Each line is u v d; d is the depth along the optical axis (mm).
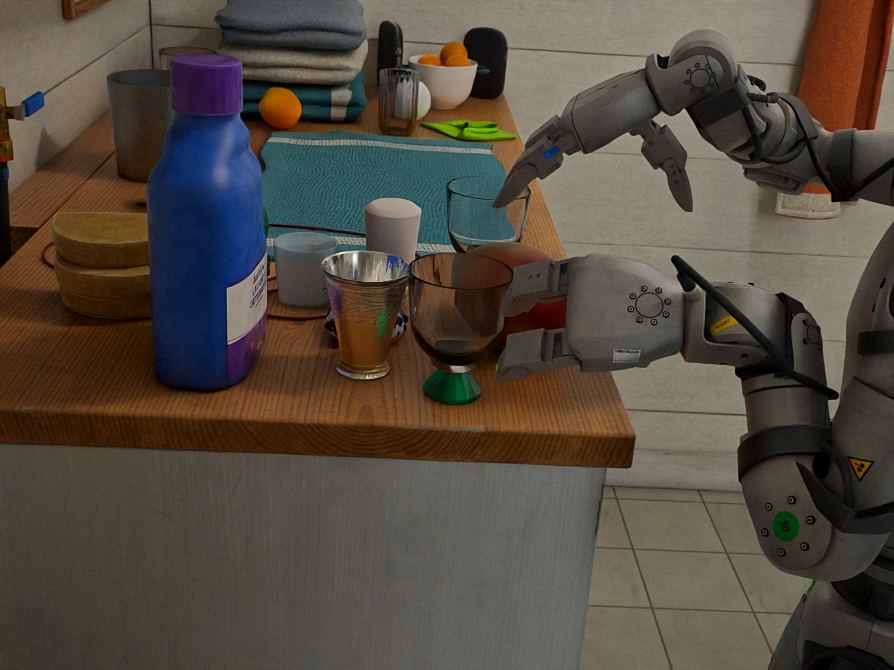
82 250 1051
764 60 2248
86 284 1050
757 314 788
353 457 935
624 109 945
